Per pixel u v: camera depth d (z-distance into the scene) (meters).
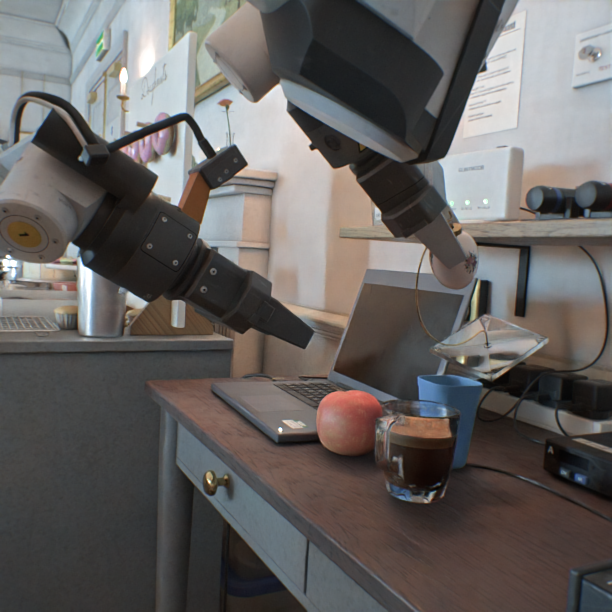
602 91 1.028
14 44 6.553
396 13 0.242
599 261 1.028
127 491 1.263
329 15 0.240
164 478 1.122
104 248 0.534
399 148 0.301
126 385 1.243
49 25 6.518
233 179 2.076
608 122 1.018
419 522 0.592
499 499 0.662
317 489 0.661
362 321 1.136
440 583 0.481
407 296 1.036
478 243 1.102
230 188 2.123
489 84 1.254
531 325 1.151
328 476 0.702
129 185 0.520
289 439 0.811
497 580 0.490
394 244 1.531
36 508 1.190
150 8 3.746
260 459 0.747
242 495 0.835
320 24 0.241
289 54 0.258
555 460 0.739
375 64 0.254
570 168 1.081
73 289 2.682
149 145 1.406
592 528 0.600
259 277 0.584
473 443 0.866
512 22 1.203
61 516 1.212
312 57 0.250
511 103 1.202
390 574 0.490
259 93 0.536
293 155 2.026
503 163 1.031
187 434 1.052
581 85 1.055
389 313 1.066
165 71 1.401
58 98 0.503
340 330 1.707
